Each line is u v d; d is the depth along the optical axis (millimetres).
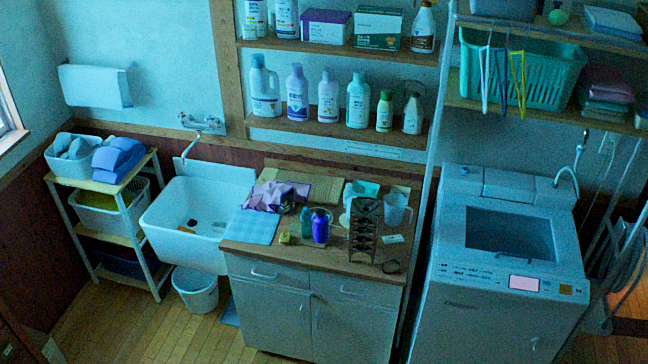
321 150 2134
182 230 2411
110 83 2064
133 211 2349
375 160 2084
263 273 1907
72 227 2446
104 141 2359
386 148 2048
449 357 1799
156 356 2360
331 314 1968
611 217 1944
